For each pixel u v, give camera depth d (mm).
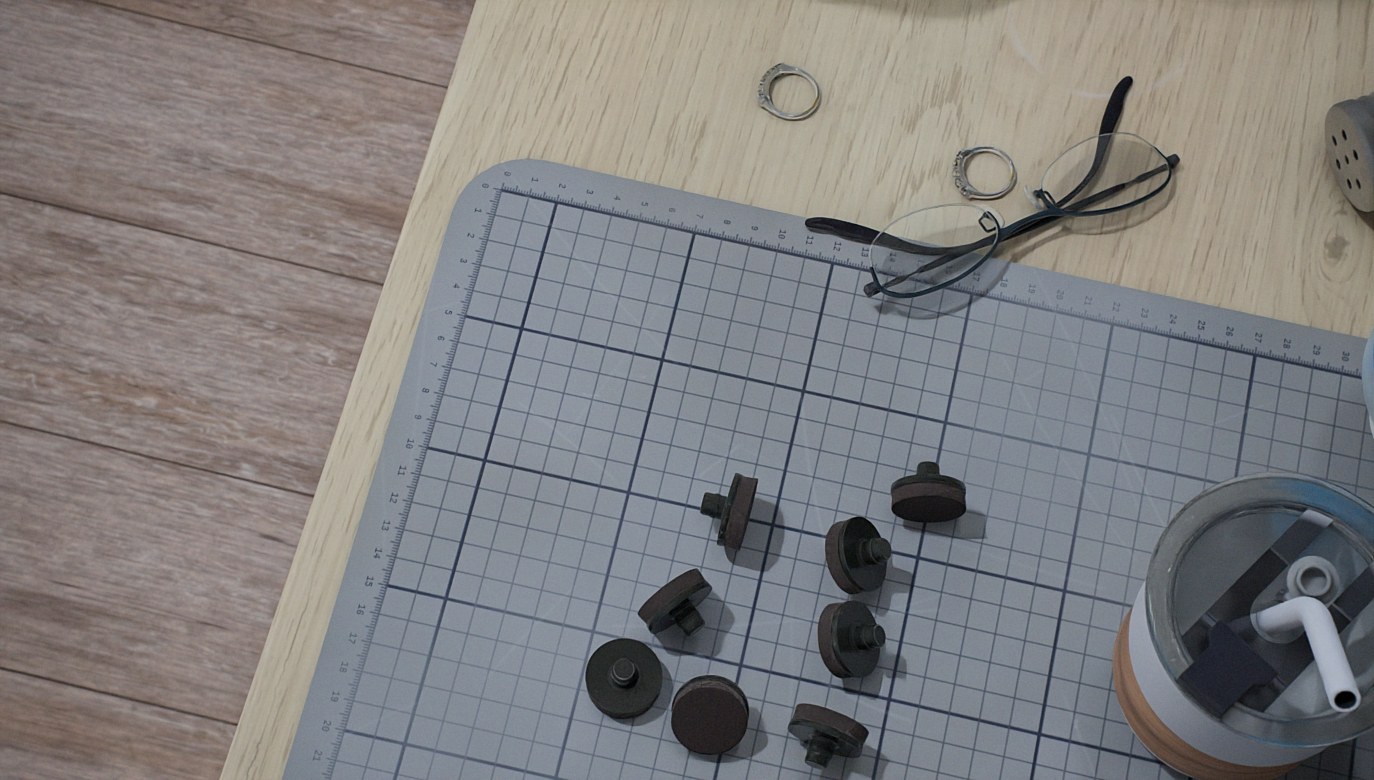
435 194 840
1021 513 802
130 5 1900
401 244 833
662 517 797
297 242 1832
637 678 769
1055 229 844
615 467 803
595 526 795
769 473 804
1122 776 771
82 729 1692
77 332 1799
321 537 794
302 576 789
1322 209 850
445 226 836
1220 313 831
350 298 1817
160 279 1817
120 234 1829
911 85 862
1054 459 809
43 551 1738
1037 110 861
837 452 807
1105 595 793
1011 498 804
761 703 775
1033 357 822
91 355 1793
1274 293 838
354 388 813
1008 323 827
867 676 780
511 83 857
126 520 1748
